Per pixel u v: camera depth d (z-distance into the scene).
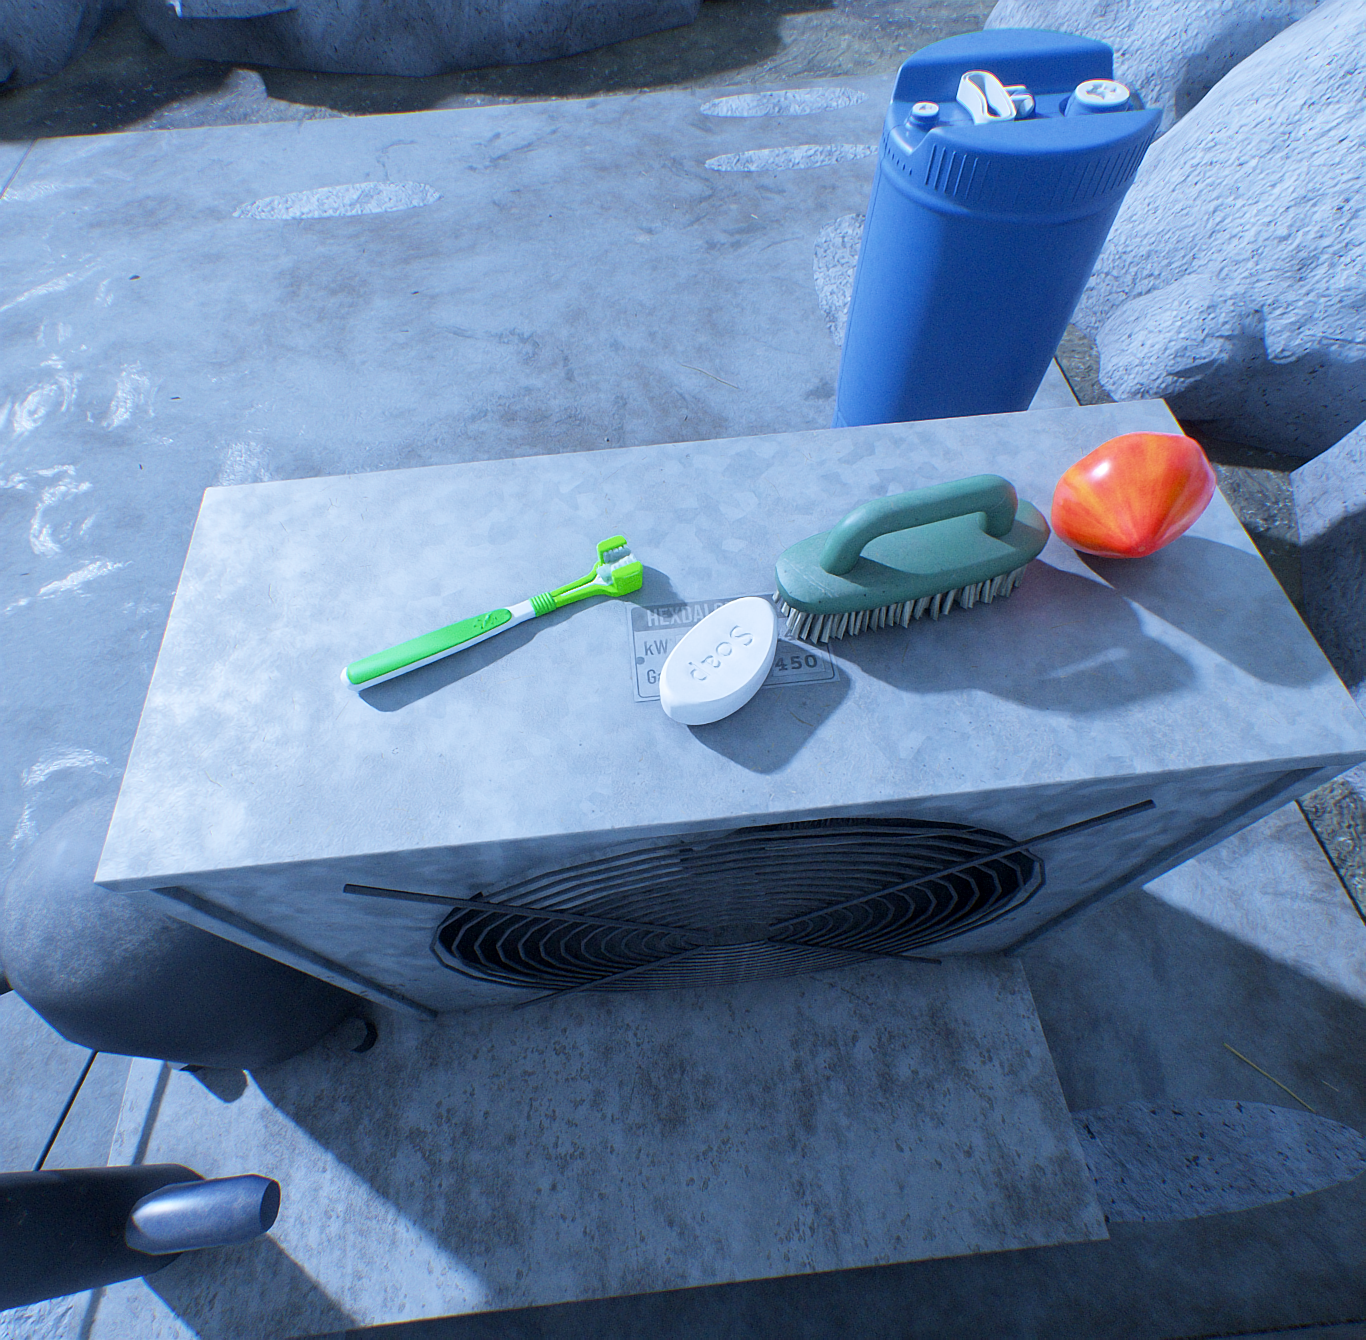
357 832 0.449
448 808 0.455
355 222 2.127
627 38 2.674
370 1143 0.891
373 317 1.909
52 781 1.290
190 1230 0.701
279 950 0.601
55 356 1.863
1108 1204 0.958
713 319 1.866
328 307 1.935
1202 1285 0.919
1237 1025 1.057
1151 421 0.602
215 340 1.879
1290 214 1.449
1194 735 0.466
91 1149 1.018
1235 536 0.542
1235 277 1.516
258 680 0.504
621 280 1.957
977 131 0.984
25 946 0.649
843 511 0.564
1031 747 0.465
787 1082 0.911
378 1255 0.838
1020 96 1.045
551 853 0.496
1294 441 1.589
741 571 0.538
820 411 1.692
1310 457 1.598
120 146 2.368
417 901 0.508
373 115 2.431
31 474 1.661
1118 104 1.046
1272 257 1.471
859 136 2.283
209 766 0.473
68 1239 0.670
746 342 1.818
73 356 1.861
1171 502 0.459
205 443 1.696
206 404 1.761
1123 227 1.646
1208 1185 0.964
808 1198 0.853
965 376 1.230
